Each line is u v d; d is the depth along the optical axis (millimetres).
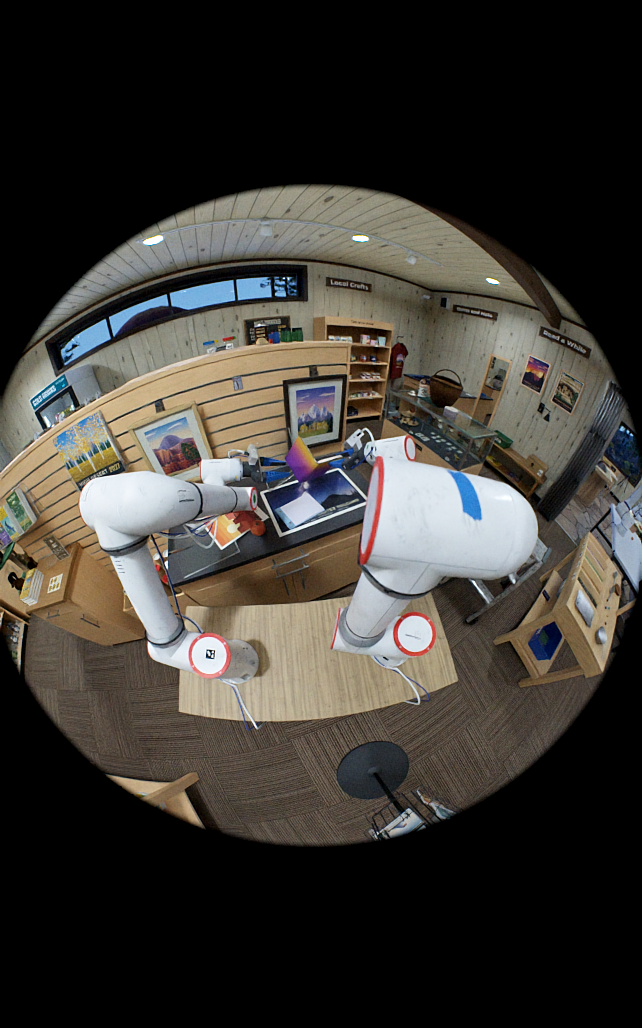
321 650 603
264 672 552
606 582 577
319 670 559
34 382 909
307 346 760
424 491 163
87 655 1018
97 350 1314
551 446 1779
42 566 676
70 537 791
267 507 982
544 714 593
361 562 212
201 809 390
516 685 885
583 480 1377
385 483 168
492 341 1904
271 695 503
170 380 636
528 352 1482
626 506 781
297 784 650
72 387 1111
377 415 3607
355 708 472
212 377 710
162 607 391
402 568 191
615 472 2006
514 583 1008
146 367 1879
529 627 868
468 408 2839
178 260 906
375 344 2609
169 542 850
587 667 361
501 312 1462
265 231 661
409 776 624
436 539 160
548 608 1056
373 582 240
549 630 898
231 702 477
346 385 930
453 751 685
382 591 235
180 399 711
